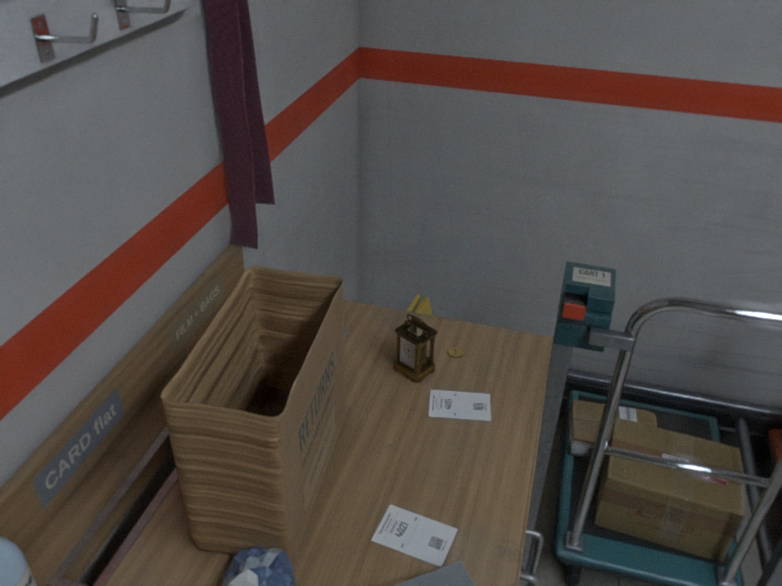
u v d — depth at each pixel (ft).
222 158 3.850
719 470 4.630
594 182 5.933
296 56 4.607
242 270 4.191
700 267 6.082
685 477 5.310
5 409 2.551
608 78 5.452
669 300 4.004
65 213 2.692
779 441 6.406
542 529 6.186
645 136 5.614
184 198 3.526
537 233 6.332
